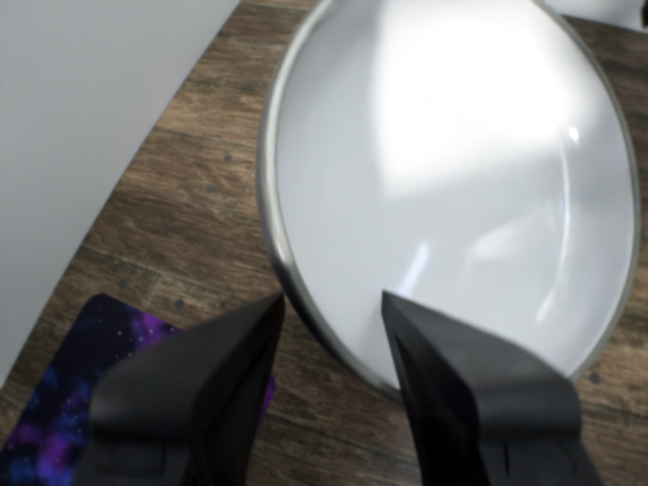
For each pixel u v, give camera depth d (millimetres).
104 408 68
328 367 413
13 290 427
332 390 403
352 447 377
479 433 67
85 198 501
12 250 416
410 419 111
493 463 64
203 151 558
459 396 75
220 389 82
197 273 475
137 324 450
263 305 124
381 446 375
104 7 446
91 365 433
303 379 410
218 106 595
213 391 78
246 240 489
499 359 80
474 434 68
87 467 63
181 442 68
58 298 478
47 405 417
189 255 487
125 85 515
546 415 67
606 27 602
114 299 467
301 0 695
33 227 436
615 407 365
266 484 369
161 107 596
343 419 389
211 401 77
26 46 370
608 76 554
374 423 385
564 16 620
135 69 524
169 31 565
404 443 374
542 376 71
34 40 376
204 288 466
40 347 452
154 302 464
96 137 493
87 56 445
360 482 363
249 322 108
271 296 134
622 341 392
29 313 455
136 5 492
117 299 467
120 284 479
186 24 595
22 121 390
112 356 436
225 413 107
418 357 101
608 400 369
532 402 67
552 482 60
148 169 554
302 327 435
